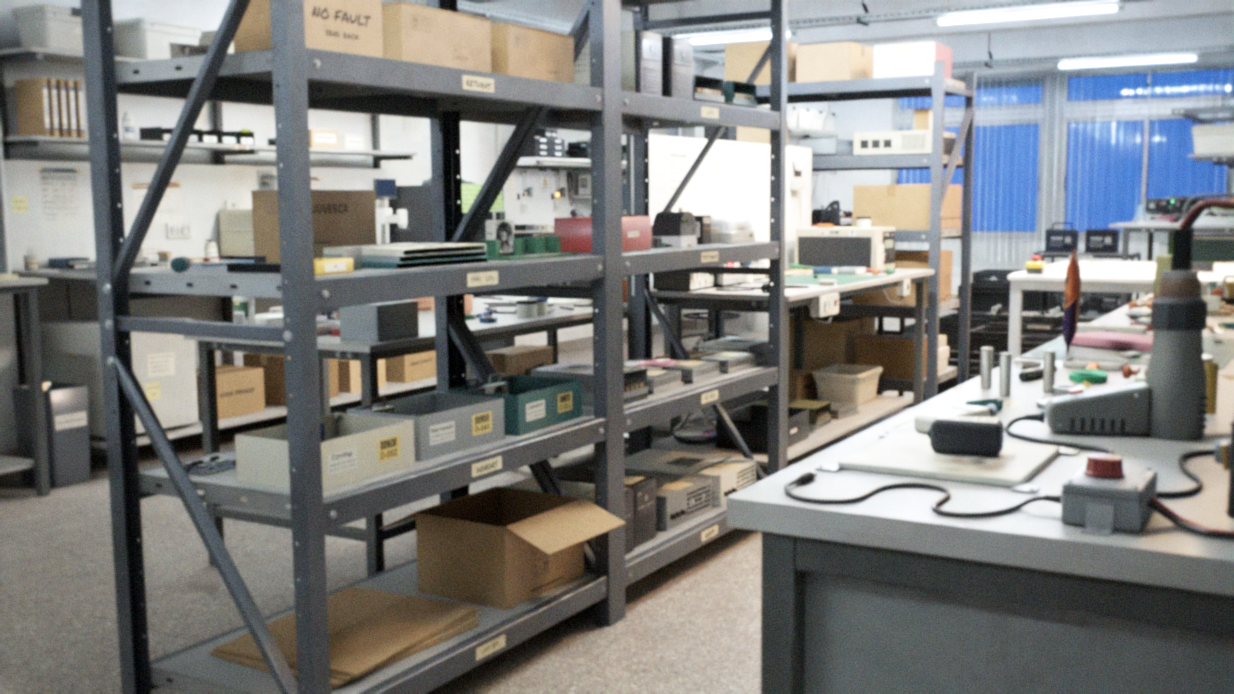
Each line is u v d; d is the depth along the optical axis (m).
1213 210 10.109
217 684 2.750
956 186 6.519
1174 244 1.925
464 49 2.938
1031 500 1.207
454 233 3.775
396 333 3.836
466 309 4.565
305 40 2.405
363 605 3.177
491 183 3.594
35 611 3.714
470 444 3.053
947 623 1.222
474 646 2.995
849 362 6.558
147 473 2.800
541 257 3.258
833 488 1.302
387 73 2.617
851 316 6.386
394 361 7.357
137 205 6.291
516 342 9.354
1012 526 1.147
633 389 3.722
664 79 3.809
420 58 2.808
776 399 4.515
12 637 3.492
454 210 3.765
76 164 5.982
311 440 2.479
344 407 7.351
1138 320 2.807
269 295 2.537
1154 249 12.842
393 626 3.018
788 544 1.252
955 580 1.172
